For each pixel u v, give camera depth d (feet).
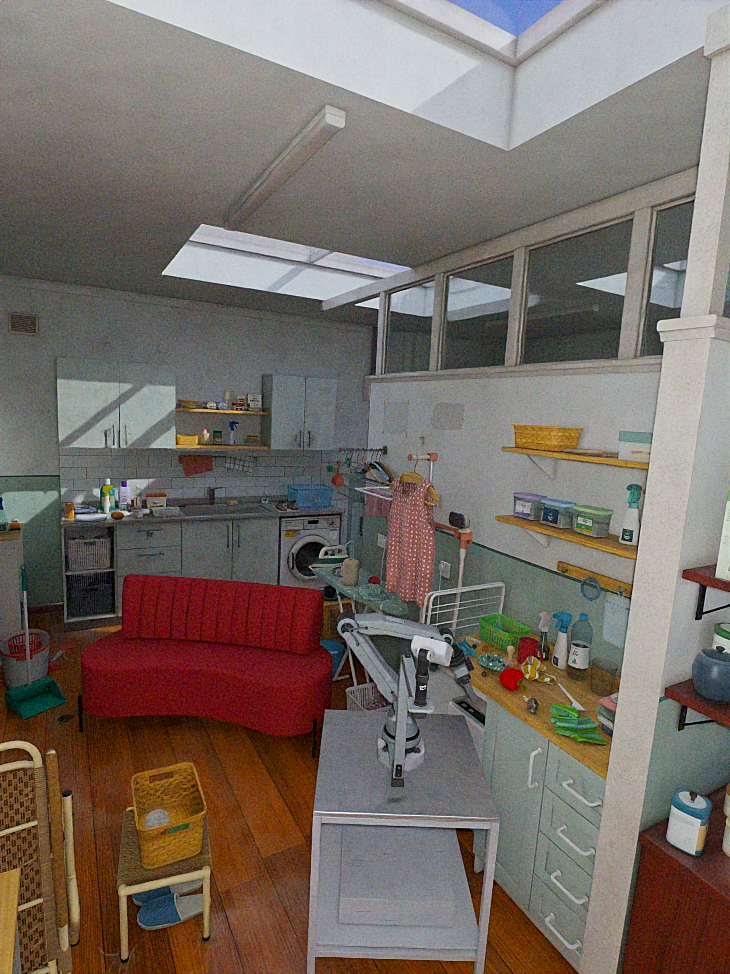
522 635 7.900
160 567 14.625
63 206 8.368
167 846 5.905
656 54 4.422
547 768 5.972
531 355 19.880
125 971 5.684
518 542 8.479
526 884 6.294
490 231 8.547
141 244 10.239
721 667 4.010
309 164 6.528
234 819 7.922
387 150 6.075
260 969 5.792
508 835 6.568
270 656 9.986
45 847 5.258
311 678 9.325
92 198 7.978
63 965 5.260
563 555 7.714
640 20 4.531
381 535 12.104
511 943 6.232
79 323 14.439
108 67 4.776
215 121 5.628
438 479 10.250
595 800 5.449
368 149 6.075
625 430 6.802
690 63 4.310
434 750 6.430
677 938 4.249
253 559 15.901
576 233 7.523
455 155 6.106
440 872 6.202
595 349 17.480
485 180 6.711
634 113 5.066
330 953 5.602
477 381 9.208
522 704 6.445
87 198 7.987
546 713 6.271
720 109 3.789
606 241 8.698
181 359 15.851
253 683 9.232
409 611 11.249
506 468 8.664
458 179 6.726
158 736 9.800
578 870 5.631
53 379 14.350
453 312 15.398
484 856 6.938
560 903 5.853
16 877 4.472
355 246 9.710
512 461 8.543
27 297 13.780
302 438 17.042
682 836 4.287
